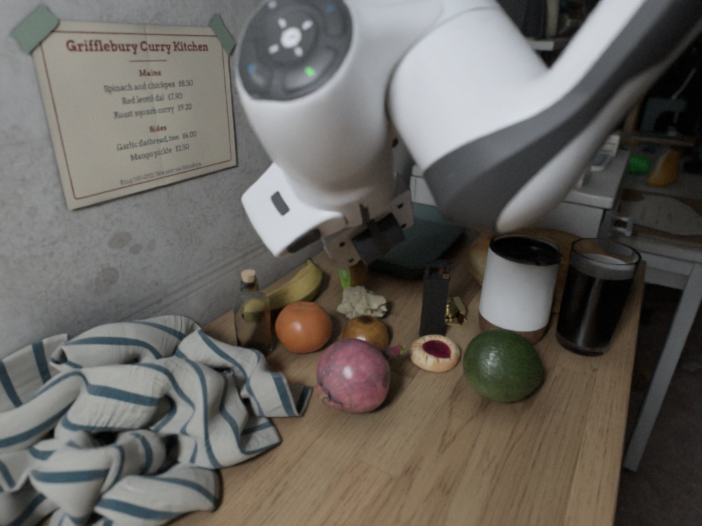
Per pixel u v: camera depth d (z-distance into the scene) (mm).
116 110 443
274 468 416
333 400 442
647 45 219
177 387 407
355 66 256
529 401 494
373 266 744
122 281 493
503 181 263
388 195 402
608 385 517
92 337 425
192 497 361
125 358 440
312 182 330
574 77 238
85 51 408
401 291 691
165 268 536
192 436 402
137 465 366
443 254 803
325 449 435
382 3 271
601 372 536
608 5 222
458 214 293
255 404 458
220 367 481
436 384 515
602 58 227
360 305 612
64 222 427
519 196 269
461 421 468
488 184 265
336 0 257
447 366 530
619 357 561
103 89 428
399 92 300
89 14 404
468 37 276
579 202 866
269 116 270
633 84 238
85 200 437
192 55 500
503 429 459
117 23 425
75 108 411
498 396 461
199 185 551
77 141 419
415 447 439
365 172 345
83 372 406
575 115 241
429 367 531
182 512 360
